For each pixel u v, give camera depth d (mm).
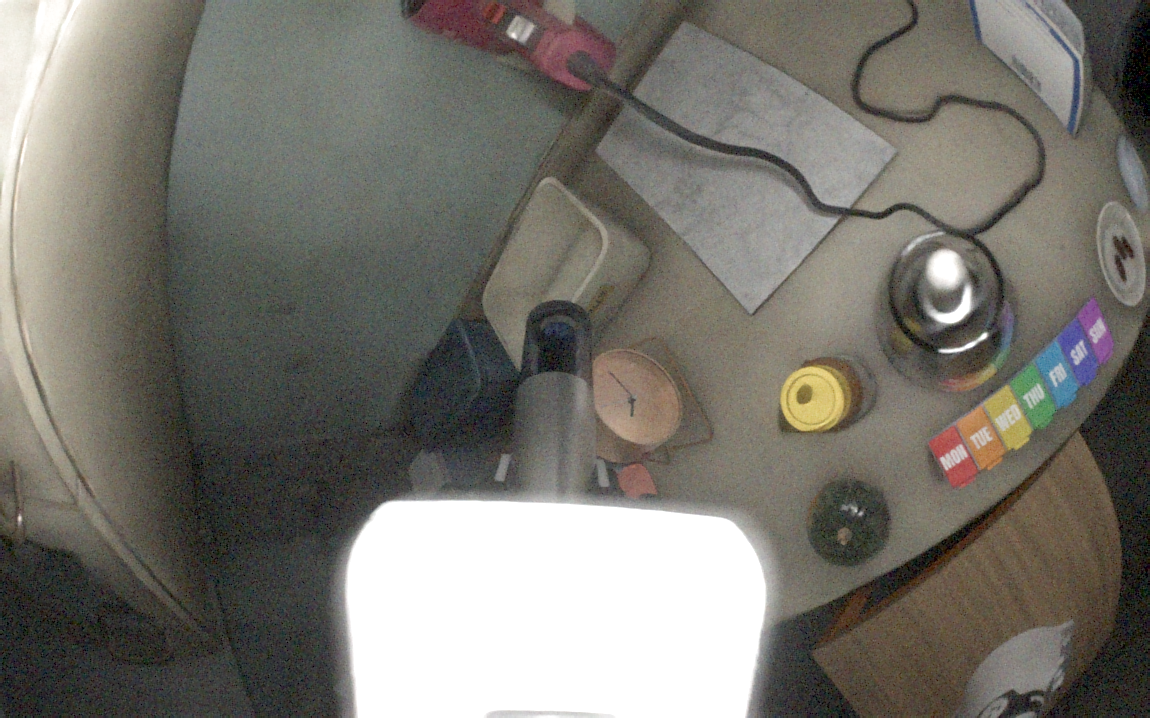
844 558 289
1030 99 186
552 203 507
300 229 455
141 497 216
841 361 273
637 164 487
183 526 390
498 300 578
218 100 292
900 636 325
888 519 278
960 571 292
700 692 55
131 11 65
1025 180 210
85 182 98
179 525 363
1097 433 530
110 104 99
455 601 54
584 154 556
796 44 343
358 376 716
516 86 449
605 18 420
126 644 248
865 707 333
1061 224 190
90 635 188
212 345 500
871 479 316
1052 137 178
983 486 245
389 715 52
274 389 631
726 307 420
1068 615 165
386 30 333
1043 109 177
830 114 325
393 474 1056
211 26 231
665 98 454
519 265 555
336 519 933
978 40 207
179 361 482
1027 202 212
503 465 245
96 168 108
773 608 373
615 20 426
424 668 53
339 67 339
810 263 357
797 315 367
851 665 358
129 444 205
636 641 55
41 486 72
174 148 295
